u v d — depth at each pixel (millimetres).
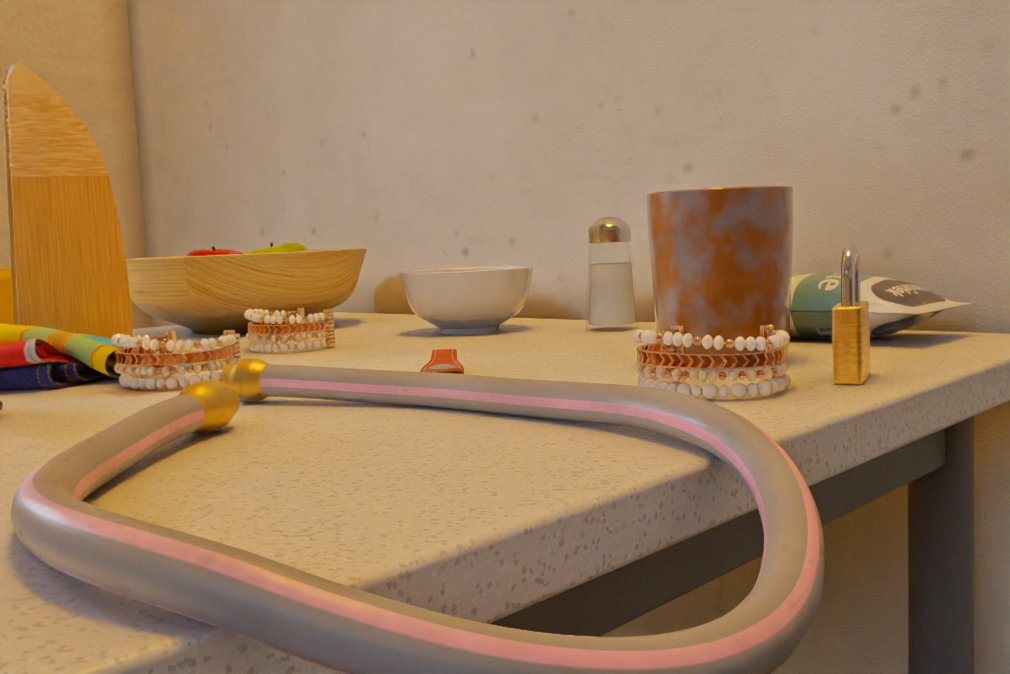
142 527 208
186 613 198
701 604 859
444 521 268
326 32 1142
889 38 701
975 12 660
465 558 248
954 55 672
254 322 759
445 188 1030
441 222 1039
